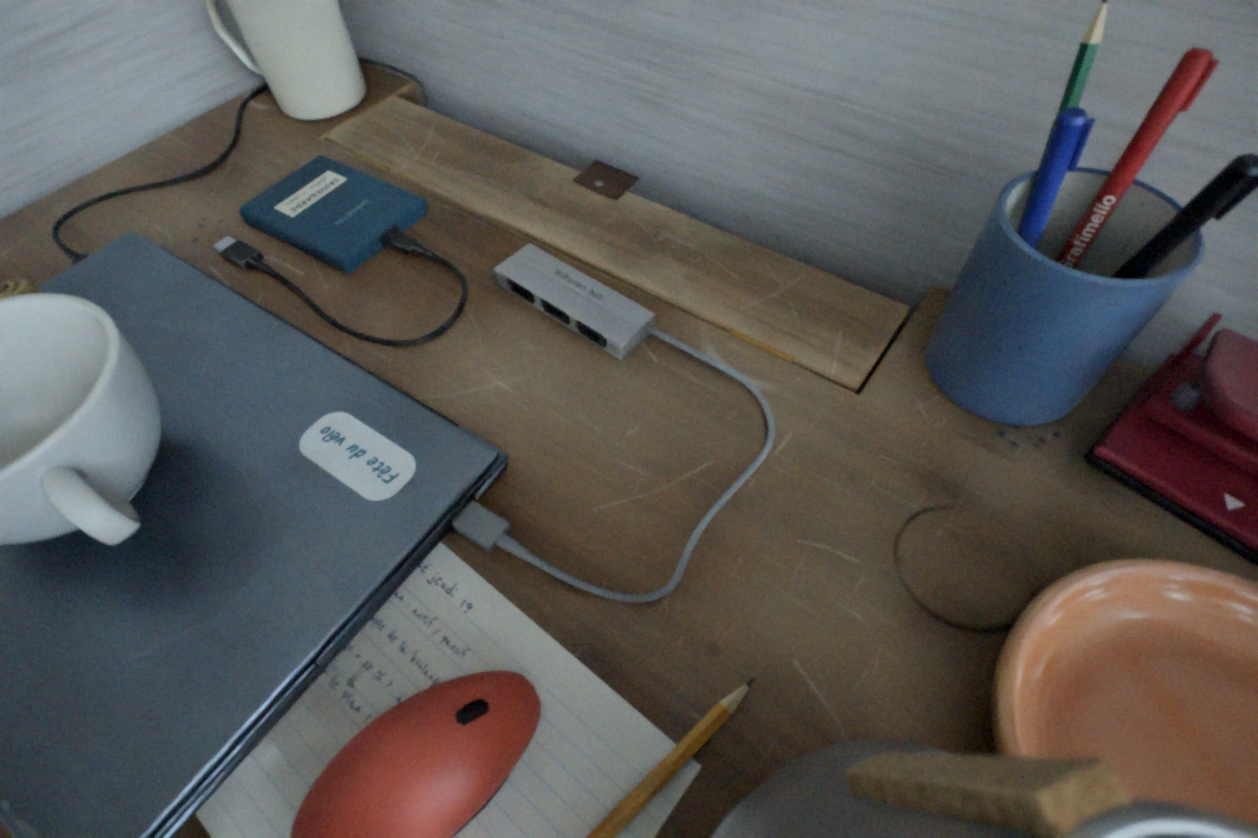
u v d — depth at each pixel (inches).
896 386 13.99
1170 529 11.84
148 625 10.77
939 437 13.19
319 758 10.23
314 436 12.86
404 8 21.63
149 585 11.18
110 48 19.81
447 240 17.48
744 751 10.04
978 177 14.26
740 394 14.04
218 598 10.99
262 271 17.07
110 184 19.70
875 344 14.67
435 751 8.96
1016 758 3.78
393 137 20.49
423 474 12.25
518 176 18.98
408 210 17.53
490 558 12.08
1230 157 11.47
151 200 19.13
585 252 16.94
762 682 10.61
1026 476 12.59
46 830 9.11
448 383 14.58
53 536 10.83
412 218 17.68
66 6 18.58
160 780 9.41
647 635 11.13
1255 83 10.65
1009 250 10.92
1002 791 3.33
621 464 13.15
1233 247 12.33
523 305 15.91
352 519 11.76
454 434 12.75
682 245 16.90
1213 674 10.04
